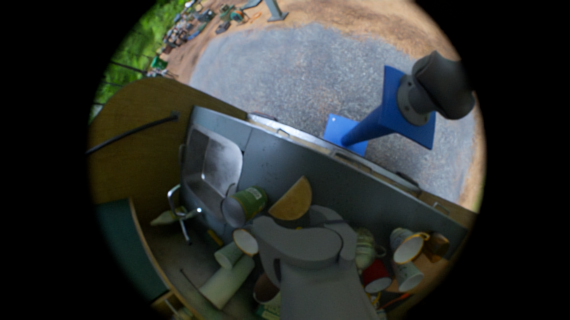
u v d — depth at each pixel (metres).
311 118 1.147
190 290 0.201
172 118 0.353
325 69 1.064
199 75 1.778
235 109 0.719
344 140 0.861
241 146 0.345
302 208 0.265
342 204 0.262
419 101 0.122
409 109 0.155
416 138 0.166
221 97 1.532
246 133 0.338
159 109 0.296
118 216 0.135
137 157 0.258
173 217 0.407
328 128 1.085
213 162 0.539
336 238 0.080
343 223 0.099
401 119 0.177
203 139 0.515
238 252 0.312
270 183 0.319
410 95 0.142
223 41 1.575
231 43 1.496
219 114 0.375
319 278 0.053
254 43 1.336
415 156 0.800
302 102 1.167
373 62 0.876
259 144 0.325
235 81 1.443
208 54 1.716
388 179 0.567
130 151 0.223
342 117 1.036
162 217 0.361
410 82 0.140
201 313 0.138
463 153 0.469
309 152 0.284
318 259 0.061
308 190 0.259
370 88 0.930
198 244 0.431
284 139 0.302
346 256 0.058
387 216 0.222
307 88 1.142
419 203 0.187
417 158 0.791
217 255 0.288
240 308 0.226
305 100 1.156
